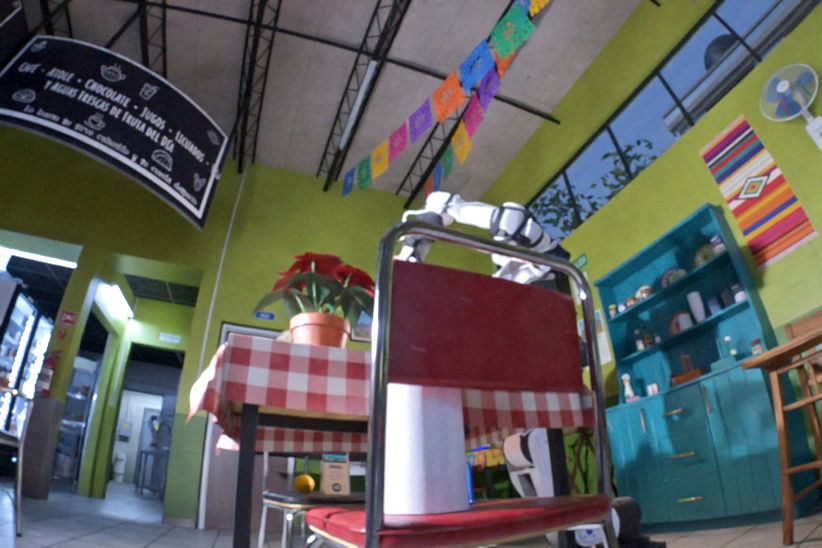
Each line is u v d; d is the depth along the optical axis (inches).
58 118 80.81
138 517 113.21
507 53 91.20
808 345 44.80
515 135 193.31
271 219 188.38
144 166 98.03
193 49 142.05
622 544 45.38
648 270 116.30
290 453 61.05
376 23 141.36
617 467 93.19
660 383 103.70
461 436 20.86
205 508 119.67
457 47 151.67
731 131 93.68
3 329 114.61
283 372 27.07
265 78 157.38
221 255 168.94
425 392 20.90
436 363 19.84
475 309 21.98
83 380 276.42
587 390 35.95
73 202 149.19
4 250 141.71
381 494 15.54
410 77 163.65
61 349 120.71
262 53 143.57
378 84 166.01
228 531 116.89
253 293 166.66
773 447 58.07
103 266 149.38
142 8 113.60
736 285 82.79
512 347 22.04
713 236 96.14
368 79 148.41
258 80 153.93
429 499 17.96
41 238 135.83
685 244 104.71
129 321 190.60
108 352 173.22
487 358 21.06
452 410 21.04
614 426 98.04
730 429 67.98
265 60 151.20
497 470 151.72
